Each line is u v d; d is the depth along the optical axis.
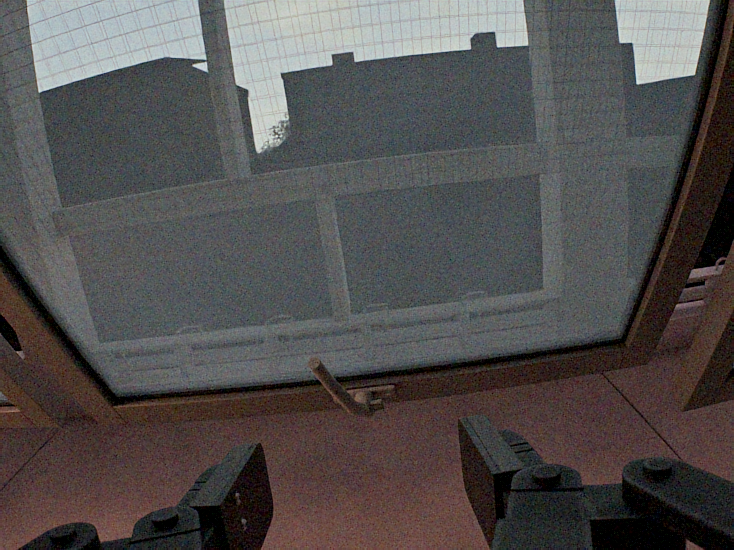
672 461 0.070
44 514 1.079
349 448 1.282
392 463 1.194
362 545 0.935
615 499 0.071
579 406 1.301
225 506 0.085
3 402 0.534
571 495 0.067
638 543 0.064
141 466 1.284
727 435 1.028
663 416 1.170
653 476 0.066
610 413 1.238
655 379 1.353
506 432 0.111
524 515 0.064
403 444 1.268
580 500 0.065
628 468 0.071
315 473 1.193
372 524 0.992
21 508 1.101
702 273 1.470
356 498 1.082
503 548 0.050
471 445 0.102
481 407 1.386
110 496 1.153
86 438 1.454
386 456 1.226
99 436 1.462
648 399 1.261
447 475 1.118
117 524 1.045
